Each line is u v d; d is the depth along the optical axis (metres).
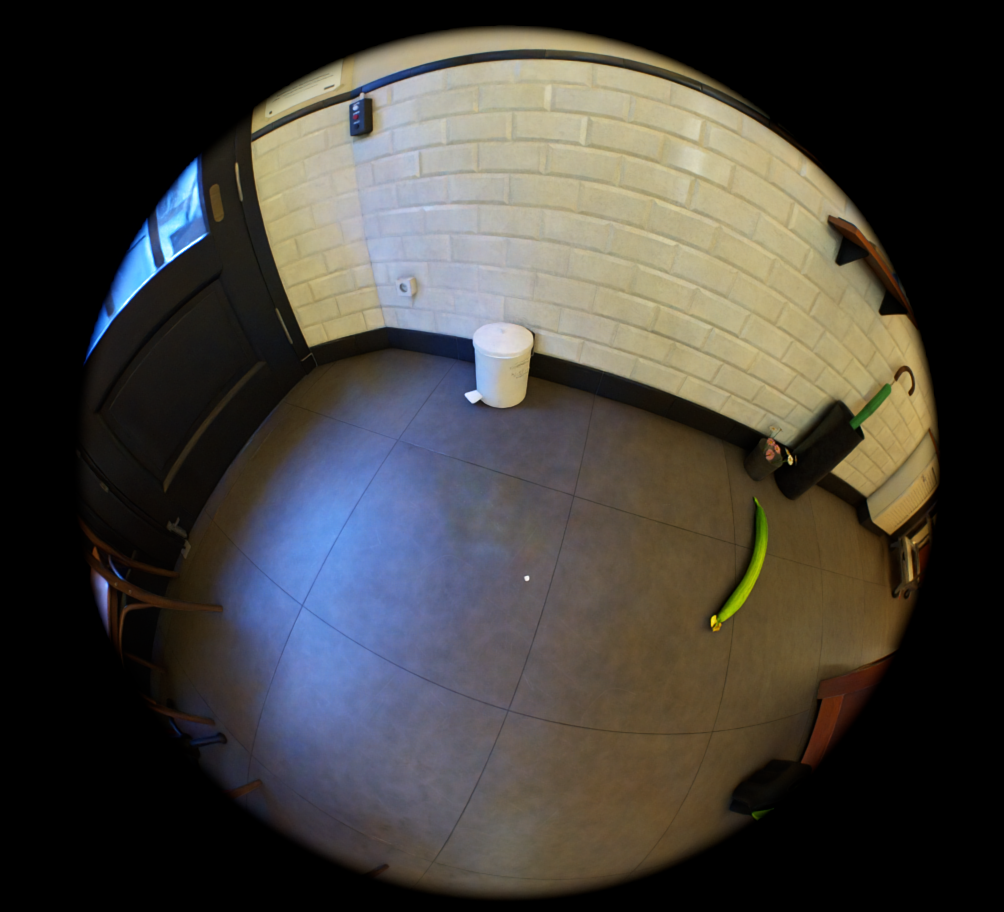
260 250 0.591
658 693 0.496
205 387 0.612
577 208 0.562
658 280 0.643
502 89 0.282
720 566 0.682
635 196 0.475
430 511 0.768
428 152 0.486
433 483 0.818
